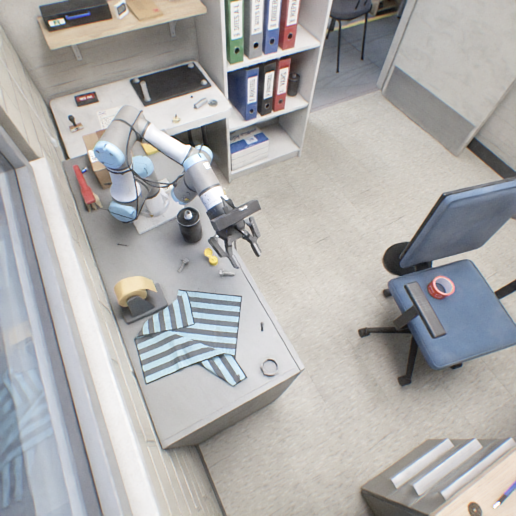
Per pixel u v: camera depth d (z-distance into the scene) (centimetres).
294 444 157.8
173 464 91.6
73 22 133.3
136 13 138.6
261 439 158.6
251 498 147.1
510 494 87.7
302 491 148.7
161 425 89.1
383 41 334.3
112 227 120.0
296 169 244.5
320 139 260.8
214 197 81.1
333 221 222.1
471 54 212.7
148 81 173.1
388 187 238.0
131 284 92.3
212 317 104.1
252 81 179.2
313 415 164.2
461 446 114.2
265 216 222.9
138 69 176.4
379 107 282.1
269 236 215.2
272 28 160.0
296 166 245.9
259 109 200.7
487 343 136.5
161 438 87.6
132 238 117.8
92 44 157.0
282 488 149.1
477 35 204.8
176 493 81.2
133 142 85.4
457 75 226.3
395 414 165.0
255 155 229.6
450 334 137.9
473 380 173.7
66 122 158.8
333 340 182.8
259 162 235.0
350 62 314.3
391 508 117.9
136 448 62.2
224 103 167.8
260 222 220.5
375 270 204.7
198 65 183.7
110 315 98.6
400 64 260.8
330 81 298.6
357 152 254.7
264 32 161.6
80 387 62.4
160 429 88.6
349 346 181.4
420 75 250.1
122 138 81.5
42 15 127.7
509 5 183.2
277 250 210.2
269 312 105.6
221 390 93.8
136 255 114.5
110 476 55.7
